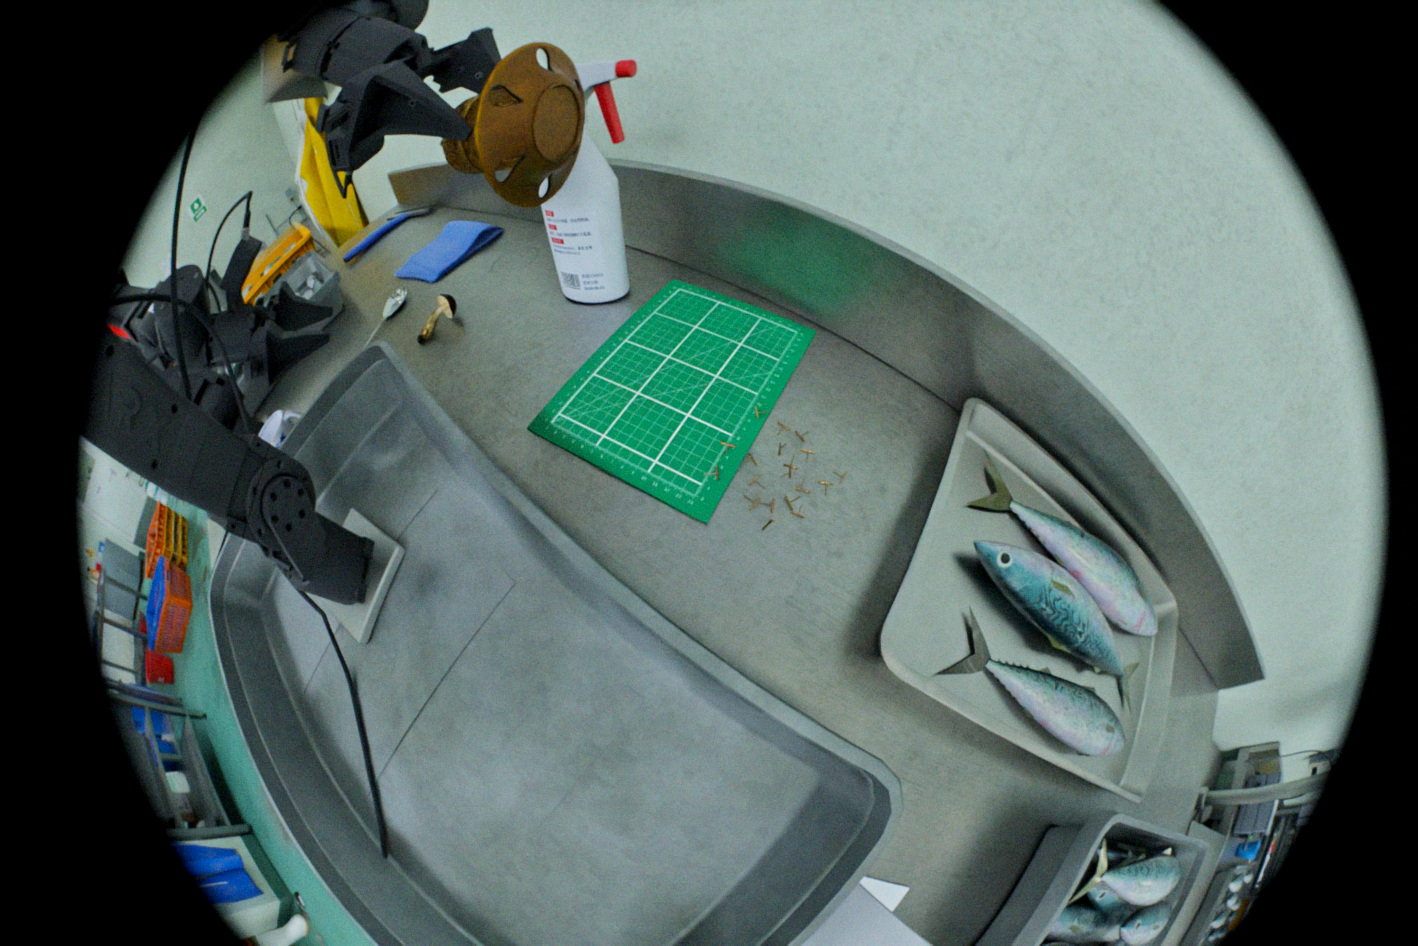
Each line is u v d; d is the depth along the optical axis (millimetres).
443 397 290
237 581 137
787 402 316
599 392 300
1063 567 264
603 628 227
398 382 252
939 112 143
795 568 257
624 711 205
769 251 320
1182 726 194
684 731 205
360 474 246
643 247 397
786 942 99
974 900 146
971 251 225
